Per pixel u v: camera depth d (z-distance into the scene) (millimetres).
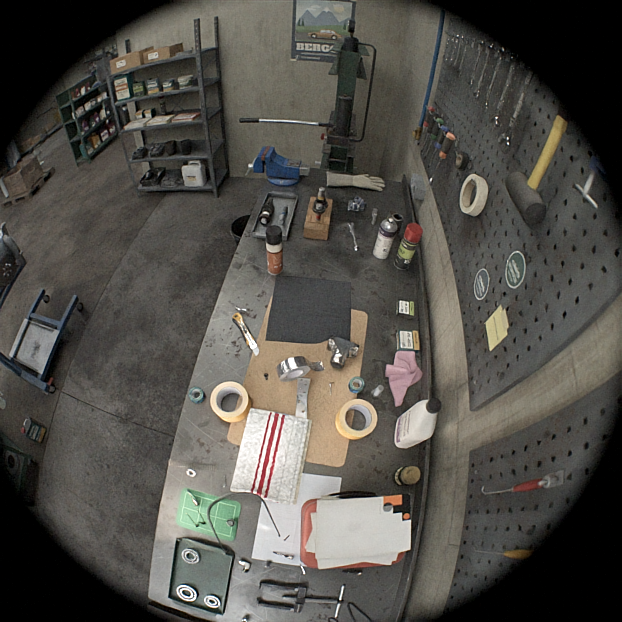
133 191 3000
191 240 2526
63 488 1298
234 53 1865
